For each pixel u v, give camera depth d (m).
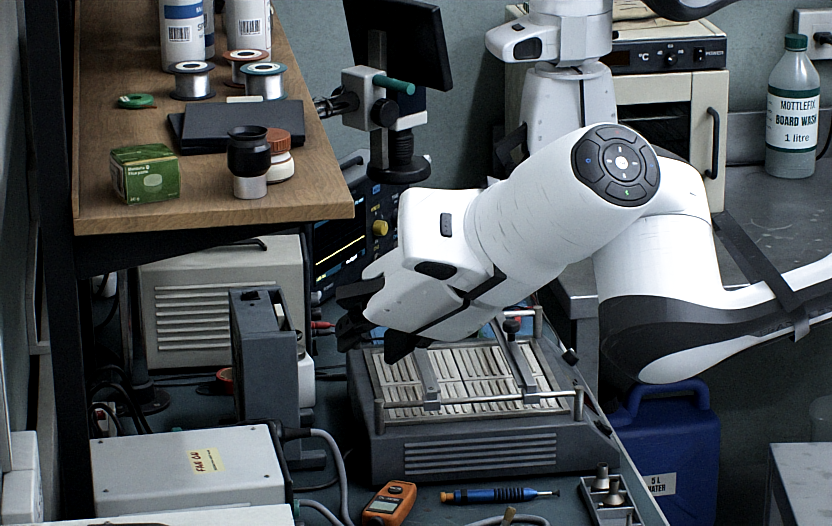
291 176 1.950
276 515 1.333
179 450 2.146
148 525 1.307
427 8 2.628
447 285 1.570
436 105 3.267
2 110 2.181
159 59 2.399
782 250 2.960
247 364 2.295
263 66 2.228
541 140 2.088
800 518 2.432
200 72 2.214
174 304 2.608
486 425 2.323
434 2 3.205
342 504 2.271
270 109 2.119
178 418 2.518
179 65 2.237
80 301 2.581
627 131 1.466
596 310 2.804
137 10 2.648
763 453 3.601
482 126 3.293
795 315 1.475
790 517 2.465
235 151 1.877
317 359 2.693
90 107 2.204
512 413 2.340
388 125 2.677
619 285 1.499
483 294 1.548
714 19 3.294
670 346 1.474
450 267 1.523
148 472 2.096
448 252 1.522
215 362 2.645
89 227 1.854
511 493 2.286
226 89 2.267
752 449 3.594
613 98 2.097
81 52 2.439
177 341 2.628
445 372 2.463
